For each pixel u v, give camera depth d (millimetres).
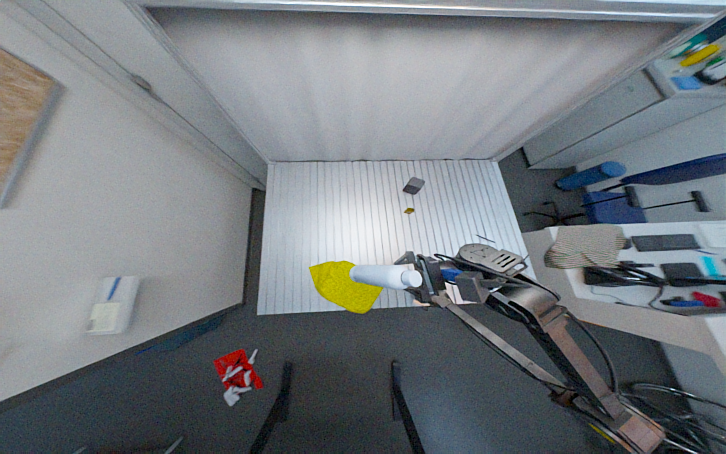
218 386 1284
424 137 772
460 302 763
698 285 864
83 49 548
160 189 834
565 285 878
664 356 1408
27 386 465
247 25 386
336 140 775
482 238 847
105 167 647
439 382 1345
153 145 817
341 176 909
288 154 861
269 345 1367
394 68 483
